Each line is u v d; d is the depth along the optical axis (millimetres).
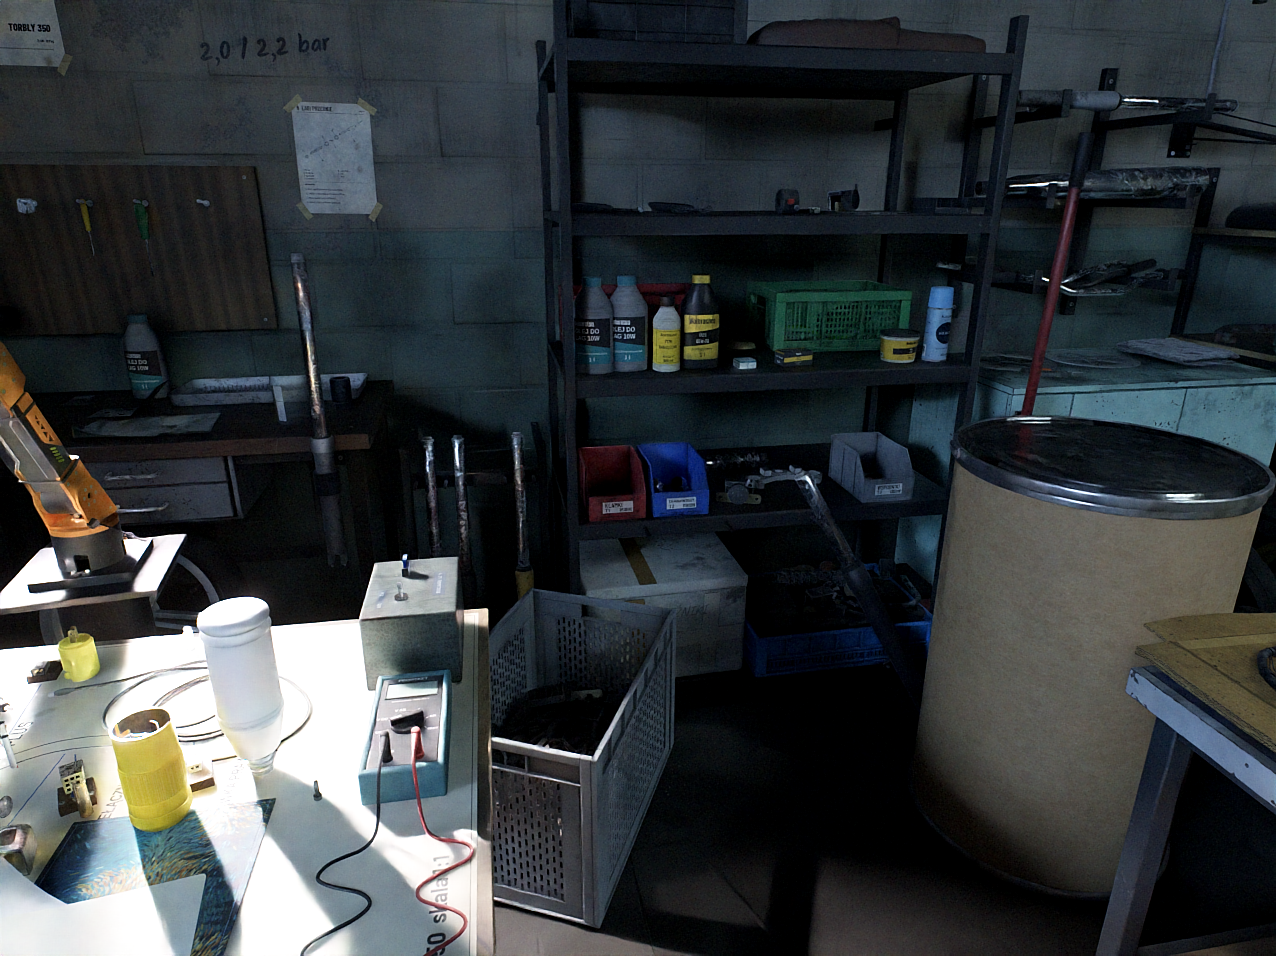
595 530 2070
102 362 2367
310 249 2371
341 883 740
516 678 2062
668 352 2009
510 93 2335
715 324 2034
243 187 2270
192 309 2348
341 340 2470
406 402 2569
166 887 732
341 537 1975
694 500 2116
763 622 2261
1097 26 2585
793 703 2338
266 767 877
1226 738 1069
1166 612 1464
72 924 694
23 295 2257
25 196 2181
